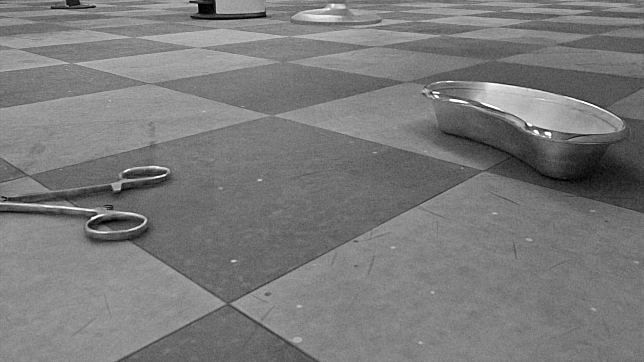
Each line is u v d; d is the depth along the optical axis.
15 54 1.223
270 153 0.574
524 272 0.351
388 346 0.283
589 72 1.002
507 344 0.284
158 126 0.672
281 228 0.410
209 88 0.879
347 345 0.284
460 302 0.320
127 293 0.329
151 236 0.399
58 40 1.452
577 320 0.303
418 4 2.755
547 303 0.319
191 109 0.751
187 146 0.597
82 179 0.505
